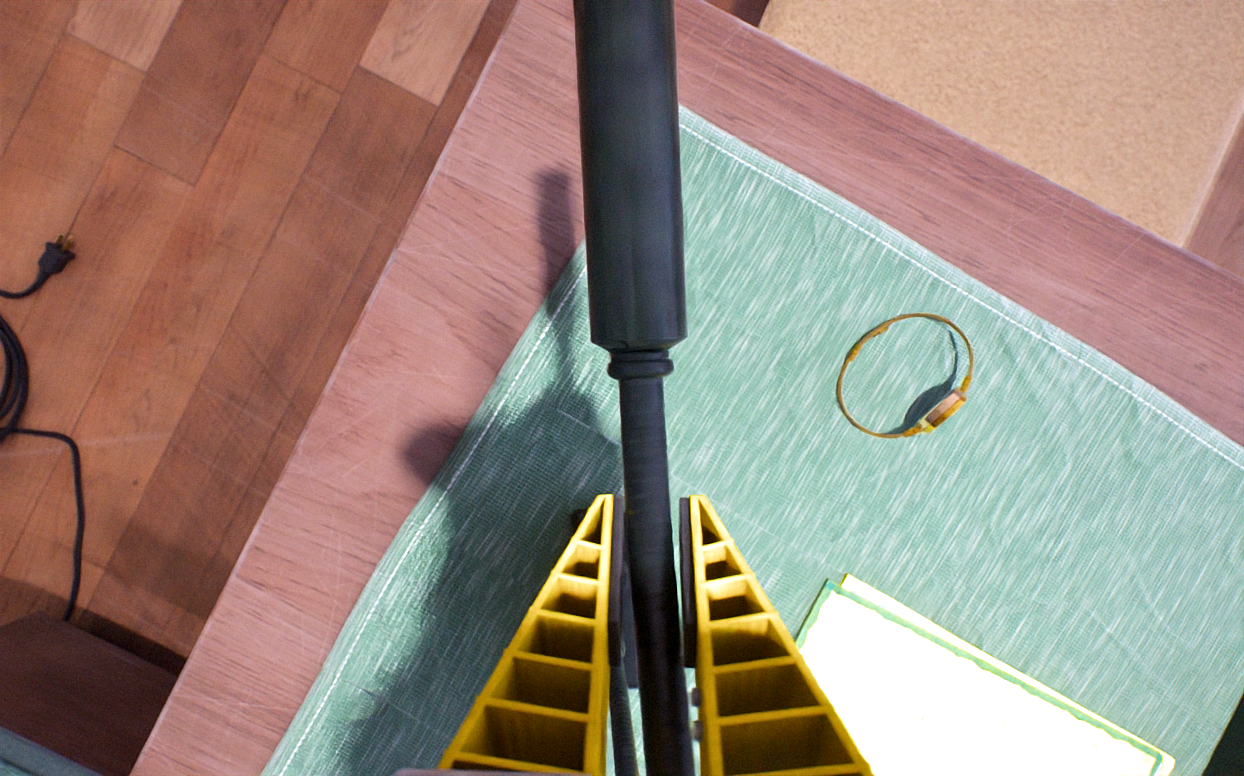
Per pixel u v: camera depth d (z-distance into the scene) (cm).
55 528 117.2
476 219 42.8
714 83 42.9
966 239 43.3
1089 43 72.1
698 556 14.6
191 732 43.1
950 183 43.2
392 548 43.0
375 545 43.1
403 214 117.1
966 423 43.3
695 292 42.9
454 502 43.0
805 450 43.2
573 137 42.8
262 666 43.1
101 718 94.1
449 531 43.0
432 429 43.0
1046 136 72.2
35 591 117.3
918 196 43.2
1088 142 72.3
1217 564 43.7
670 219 15.1
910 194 43.2
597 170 15.0
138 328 116.8
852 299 43.1
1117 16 72.1
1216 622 43.8
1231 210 119.1
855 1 71.7
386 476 43.0
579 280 42.8
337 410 42.9
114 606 117.6
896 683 43.1
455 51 116.7
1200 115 72.4
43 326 116.6
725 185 42.8
